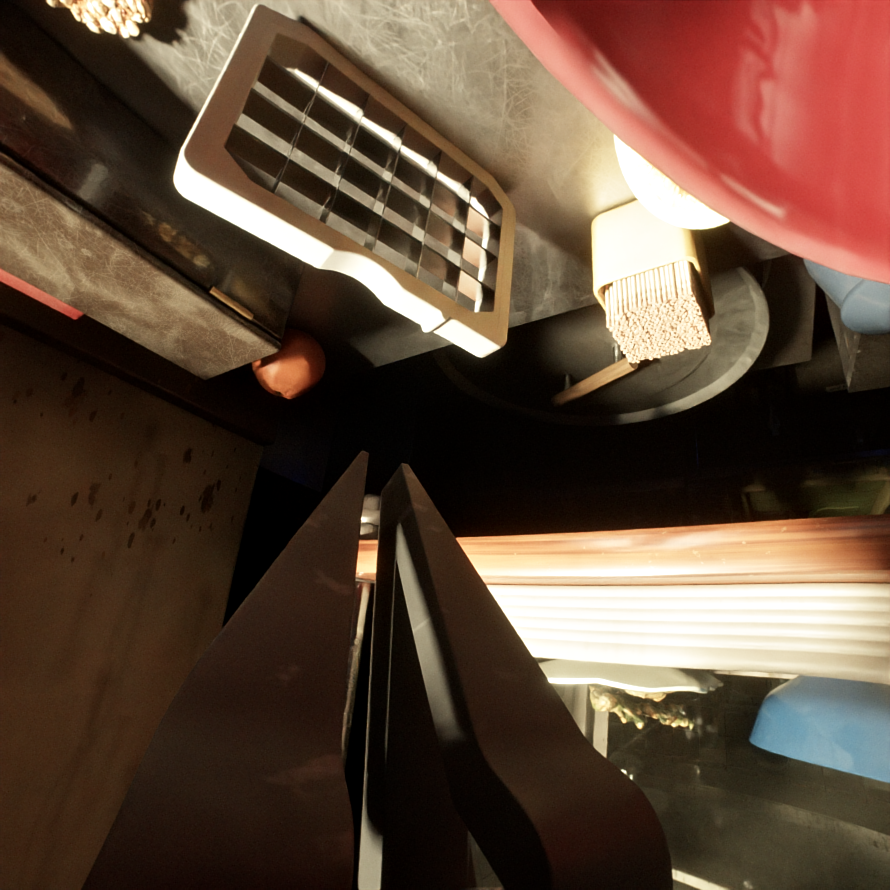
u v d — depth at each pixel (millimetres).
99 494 341
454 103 203
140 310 256
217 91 146
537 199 247
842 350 641
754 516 1716
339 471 1385
